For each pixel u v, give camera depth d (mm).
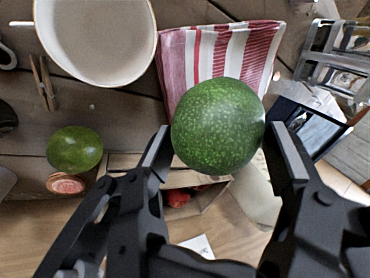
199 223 367
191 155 64
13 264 164
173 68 173
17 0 88
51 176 223
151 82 189
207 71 198
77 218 53
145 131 241
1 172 175
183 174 250
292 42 221
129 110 205
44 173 220
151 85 192
